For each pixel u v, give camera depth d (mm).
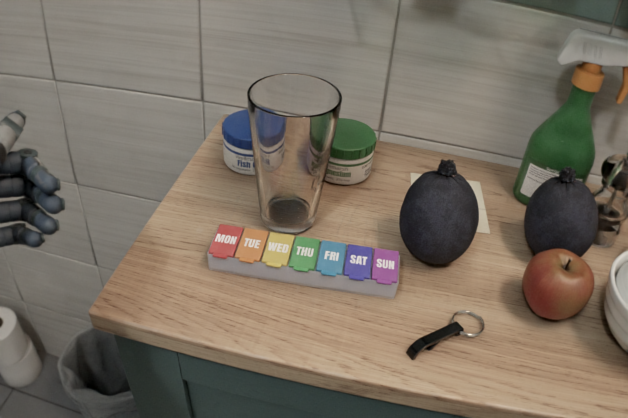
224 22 688
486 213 637
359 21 649
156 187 892
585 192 527
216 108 773
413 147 736
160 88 772
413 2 620
